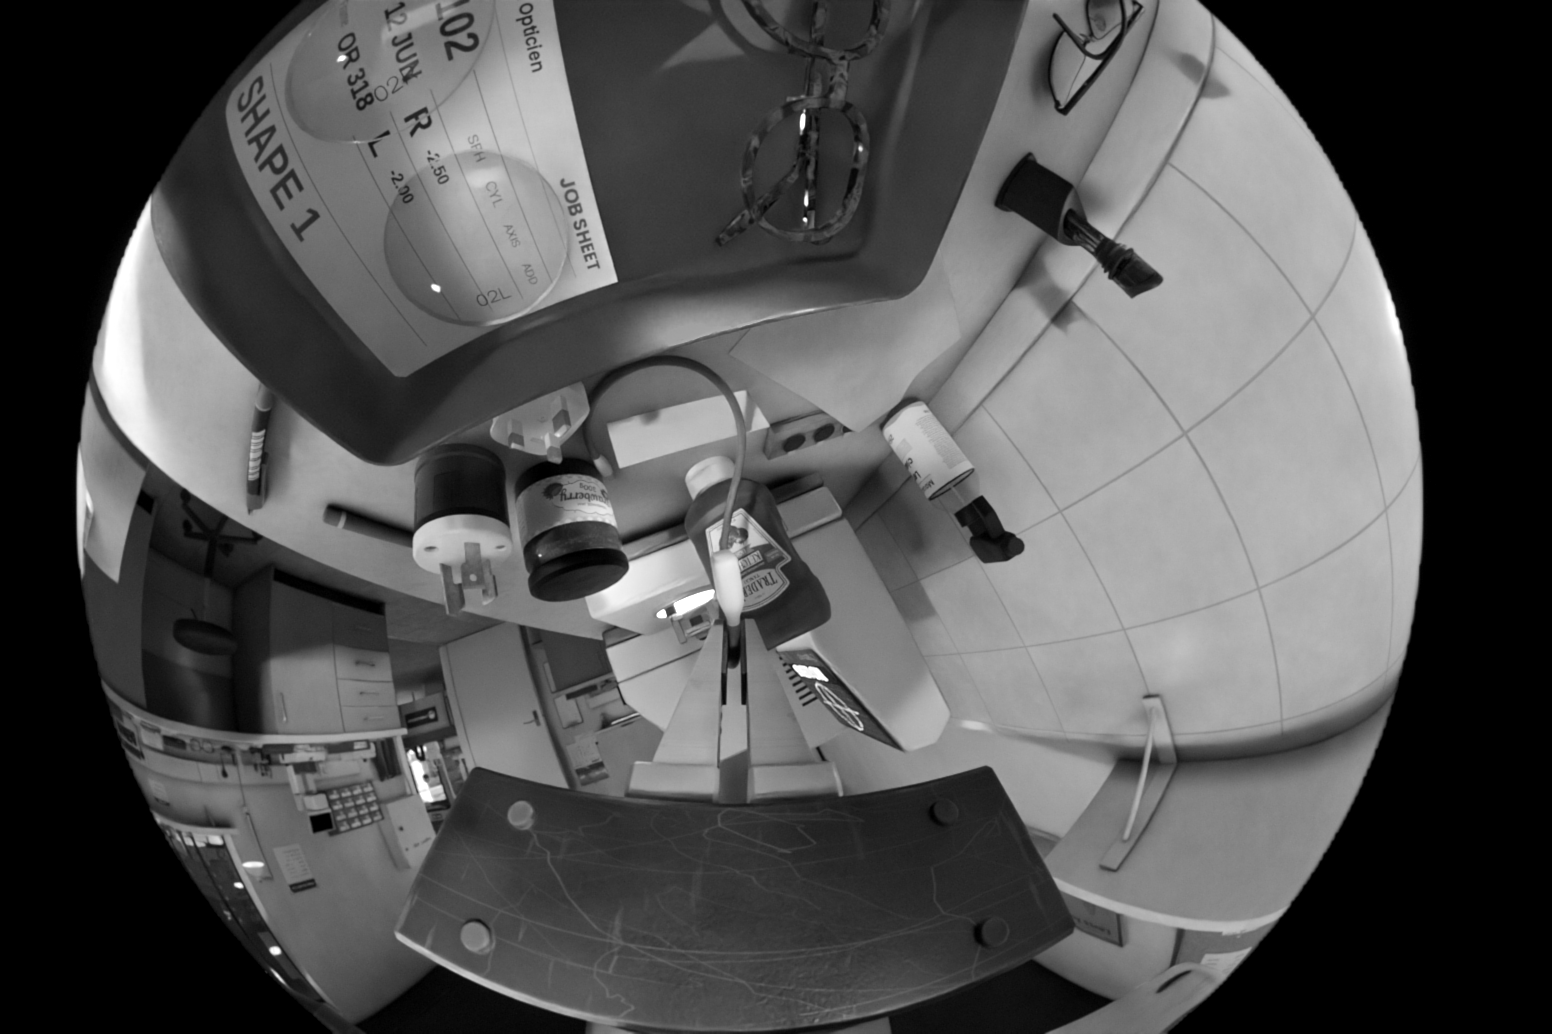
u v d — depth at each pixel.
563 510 0.182
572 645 2.483
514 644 2.728
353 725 0.911
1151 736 0.169
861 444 0.417
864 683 0.297
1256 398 0.079
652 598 0.326
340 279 0.054
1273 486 0.077
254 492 0.071
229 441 0.051
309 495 0.106
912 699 0.292
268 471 0.077
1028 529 0.323
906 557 0.562
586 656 2.461
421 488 0.123
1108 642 0.244
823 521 0.372
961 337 0.284
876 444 0.442
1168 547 0.175
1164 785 0.136
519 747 2.317
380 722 1.102
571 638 2.507
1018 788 0.405
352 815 0.720
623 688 0.617
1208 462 0.130
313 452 0.094
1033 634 0.344
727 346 0.187
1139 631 0.208
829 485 0.507
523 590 0.345
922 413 0.339
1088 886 0.111
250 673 0.491
